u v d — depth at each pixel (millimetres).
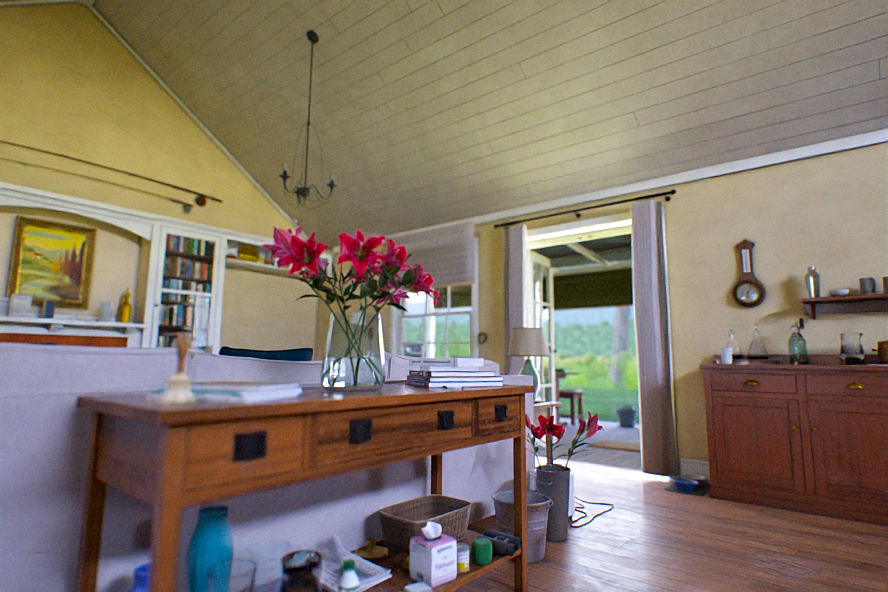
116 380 1508
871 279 3174
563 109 4047
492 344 5087
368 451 1400
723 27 3201
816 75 3209
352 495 1991
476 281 5287
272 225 6560
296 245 1488
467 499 2556
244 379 1833
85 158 4991
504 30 3741
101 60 5173
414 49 4140
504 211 5146
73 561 1286
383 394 1467
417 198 5504
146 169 5422
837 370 2985
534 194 4837
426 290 1728
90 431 1339
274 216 6594
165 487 993
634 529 2682
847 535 2615
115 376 1507
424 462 2328
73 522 1292
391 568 1744
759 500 3147
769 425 3174
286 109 5219
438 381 1870
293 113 5225
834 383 2988
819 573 2140
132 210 4983
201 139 5920
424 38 4032
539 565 2200
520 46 3787
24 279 4517
